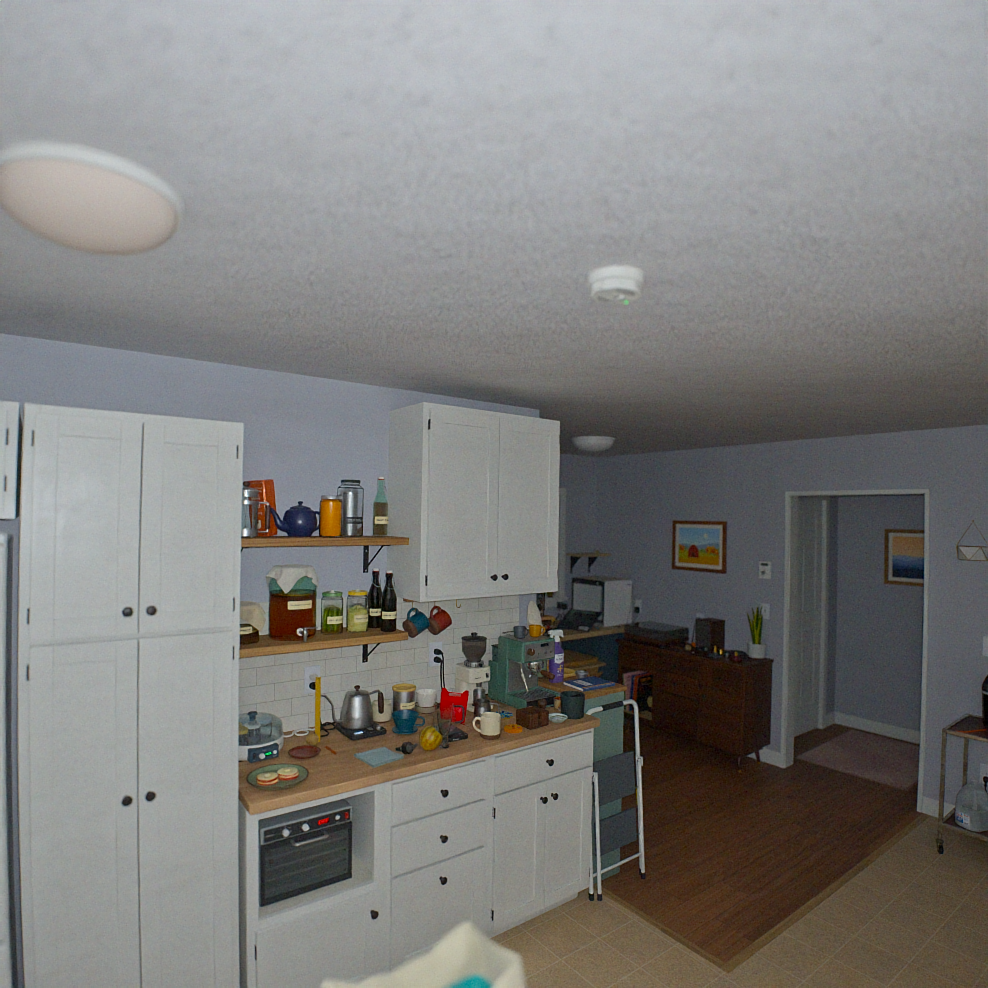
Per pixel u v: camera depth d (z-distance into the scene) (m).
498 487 2.927
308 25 0.739
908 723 5.128
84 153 0.990
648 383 2.764
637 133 0.951
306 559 2.718
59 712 1.694
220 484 1.951
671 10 0.706
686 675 4.848
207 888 1.917
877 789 4.184
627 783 3.153
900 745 4.986
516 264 1.478
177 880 1.866
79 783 1.718
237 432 2.002
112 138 0.969
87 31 0.738
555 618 5.731
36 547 1.661
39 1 0.687
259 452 2.600
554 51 0.780
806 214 1.189
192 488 1.909
